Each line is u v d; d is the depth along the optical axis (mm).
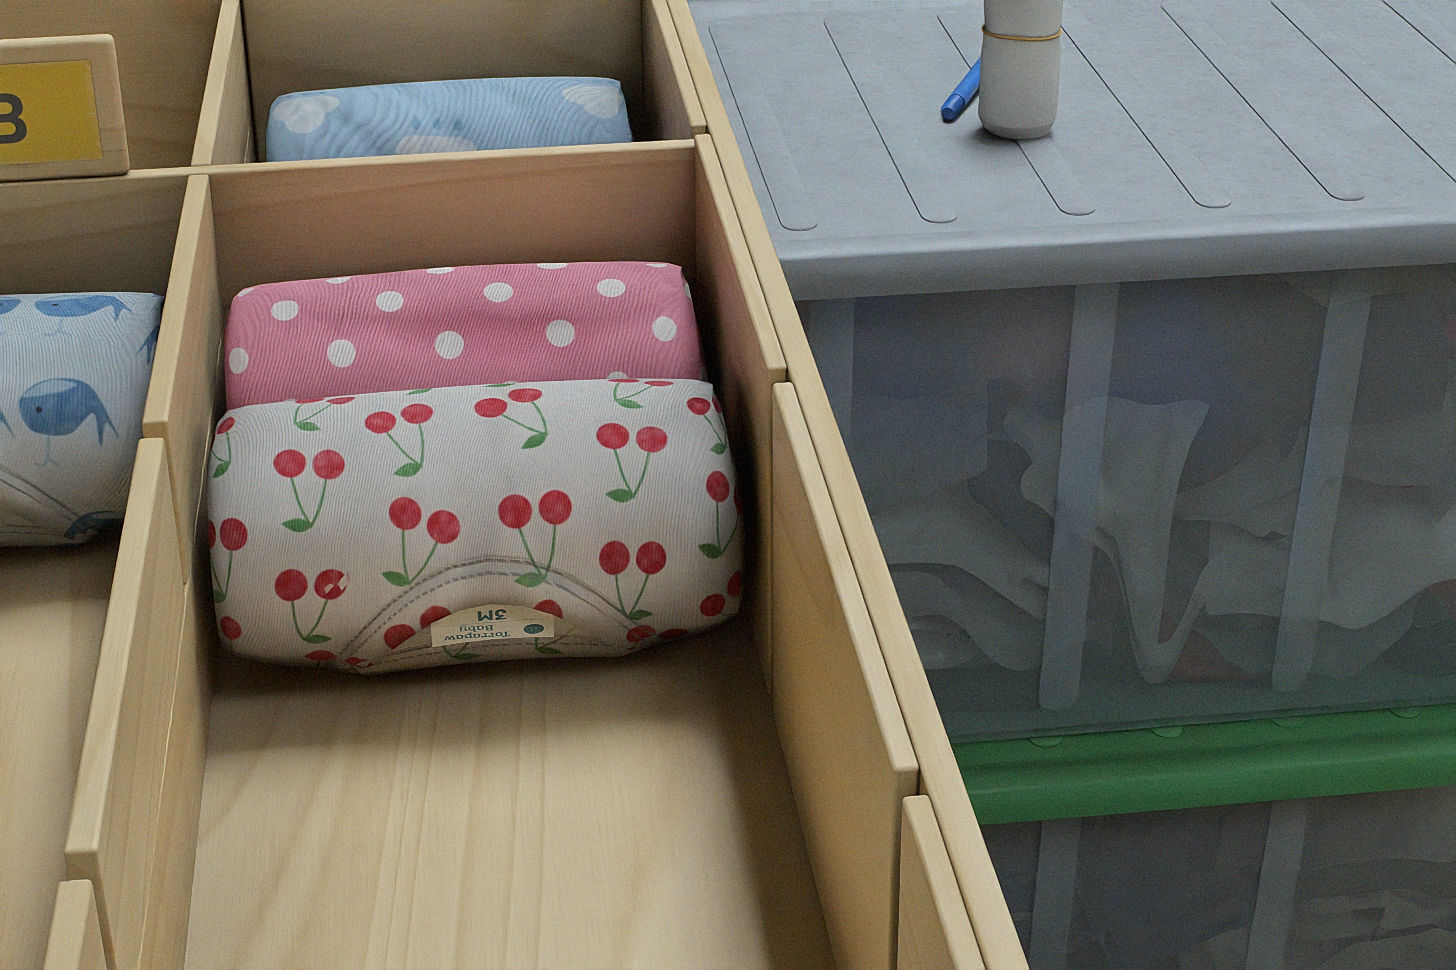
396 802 606
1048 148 1310
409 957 555
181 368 626
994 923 414
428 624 625
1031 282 1203
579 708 642
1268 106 1364
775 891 574
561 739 630
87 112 717
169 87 893
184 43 886
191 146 904
